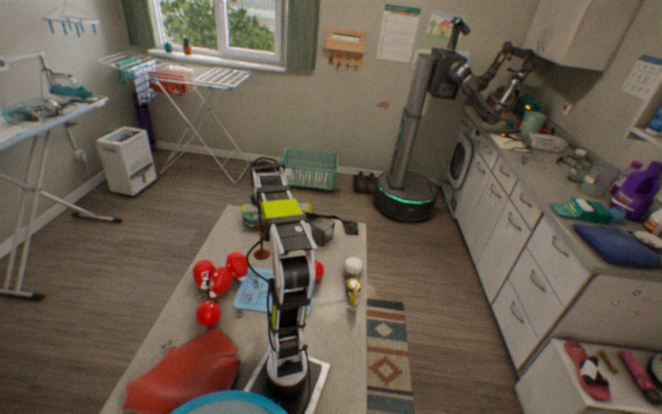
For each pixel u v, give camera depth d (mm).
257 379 825
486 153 2621
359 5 2862
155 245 2505
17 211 2332
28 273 2170
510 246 2092
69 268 2240
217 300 1029
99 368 1729
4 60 2067
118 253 2398
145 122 3485
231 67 3232
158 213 2819
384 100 3289
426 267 2634
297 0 2817
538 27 2681
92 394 1625
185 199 3026
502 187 2316
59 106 1985
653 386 1427
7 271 2019
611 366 1521
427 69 2498
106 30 2929
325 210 3125
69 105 2161
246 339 940
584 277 1460
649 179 1650
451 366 1957
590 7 2137
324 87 3266
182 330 941
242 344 926
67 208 2743
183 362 849
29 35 2249
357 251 1298
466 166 2983
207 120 3554
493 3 2778
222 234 1294
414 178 3286
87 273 2222
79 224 2602
